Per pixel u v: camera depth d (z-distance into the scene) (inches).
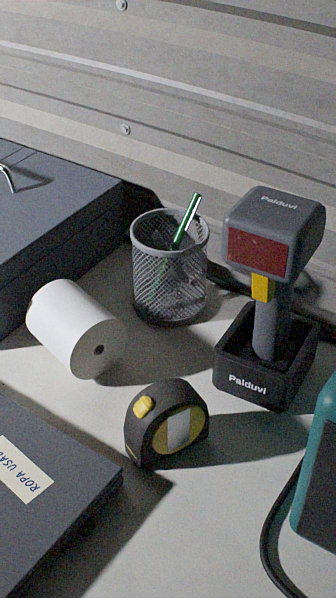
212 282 30.17
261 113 25.18
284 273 19.48
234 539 20.22
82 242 29.30
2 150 32.53
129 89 28.50
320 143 24.46
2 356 26.31
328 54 23.05
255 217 19.38
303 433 23.52
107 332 24.55
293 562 19.59
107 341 24.81
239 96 25.43
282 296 22.35
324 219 20.59
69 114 32.58
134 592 18.79
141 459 21.77
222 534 20.36
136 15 26.98
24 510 19.73
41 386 25.11
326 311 29.71
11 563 18.32
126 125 30.68
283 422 23.91
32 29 29.82
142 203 31.81
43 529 19.24
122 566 19.45
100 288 29.72
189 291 26.89
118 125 31.08
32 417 22.61
